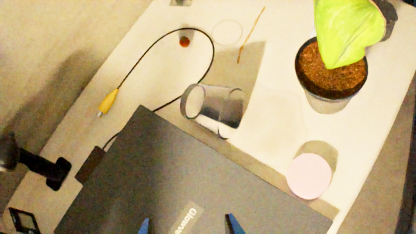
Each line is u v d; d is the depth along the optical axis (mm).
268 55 703
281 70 685
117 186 653
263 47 713
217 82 707
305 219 556
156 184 637
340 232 1192
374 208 1191
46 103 736
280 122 646
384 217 1168
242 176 608
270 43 713
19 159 580
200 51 744
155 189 634
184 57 747
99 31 772
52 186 698
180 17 791
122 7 794
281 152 625
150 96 731
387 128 594
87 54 775
